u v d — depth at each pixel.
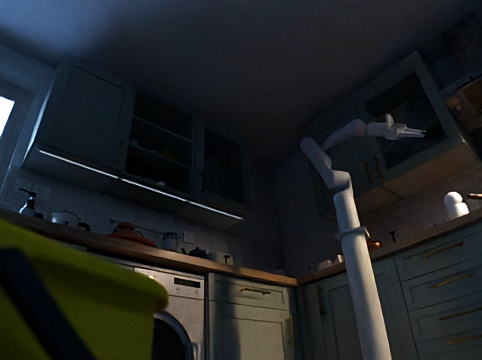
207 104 2.755
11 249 0.201
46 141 1.739
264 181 3.373
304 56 2.405
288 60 2.429
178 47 2.285
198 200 2.309
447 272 1.467
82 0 1.939
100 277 0.299
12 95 2.134
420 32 2.250
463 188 2.052
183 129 2.696
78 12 2.002
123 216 2.196
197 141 2.518
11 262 0.198
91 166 1.913
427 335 1.439
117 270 0.302
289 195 3.249
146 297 0.344
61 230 1.296
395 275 1.654
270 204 3.274
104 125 2.044
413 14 2.131
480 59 1.977
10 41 2.113
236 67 2.459
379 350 1.236
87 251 1.449
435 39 2.299
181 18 2.103
